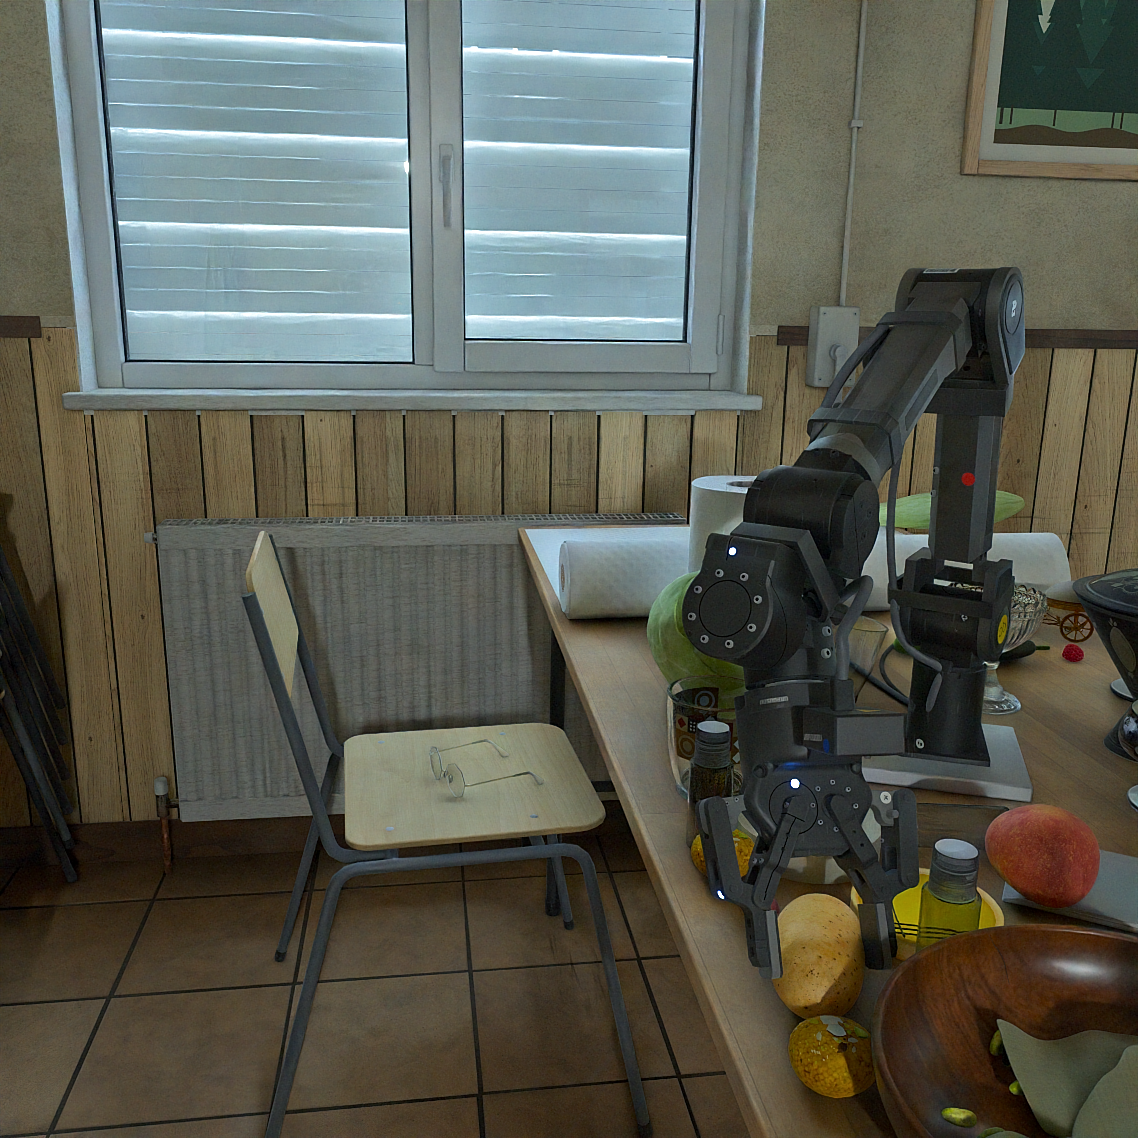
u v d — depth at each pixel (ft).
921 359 2.446
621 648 4.282
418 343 7.053
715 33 6.773
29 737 7.016
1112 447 7.608
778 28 6.593
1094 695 3.832
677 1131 4.974
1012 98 6.855
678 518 6.956
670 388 7.367
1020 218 7.103
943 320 2.521
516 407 6.841
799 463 2.264
